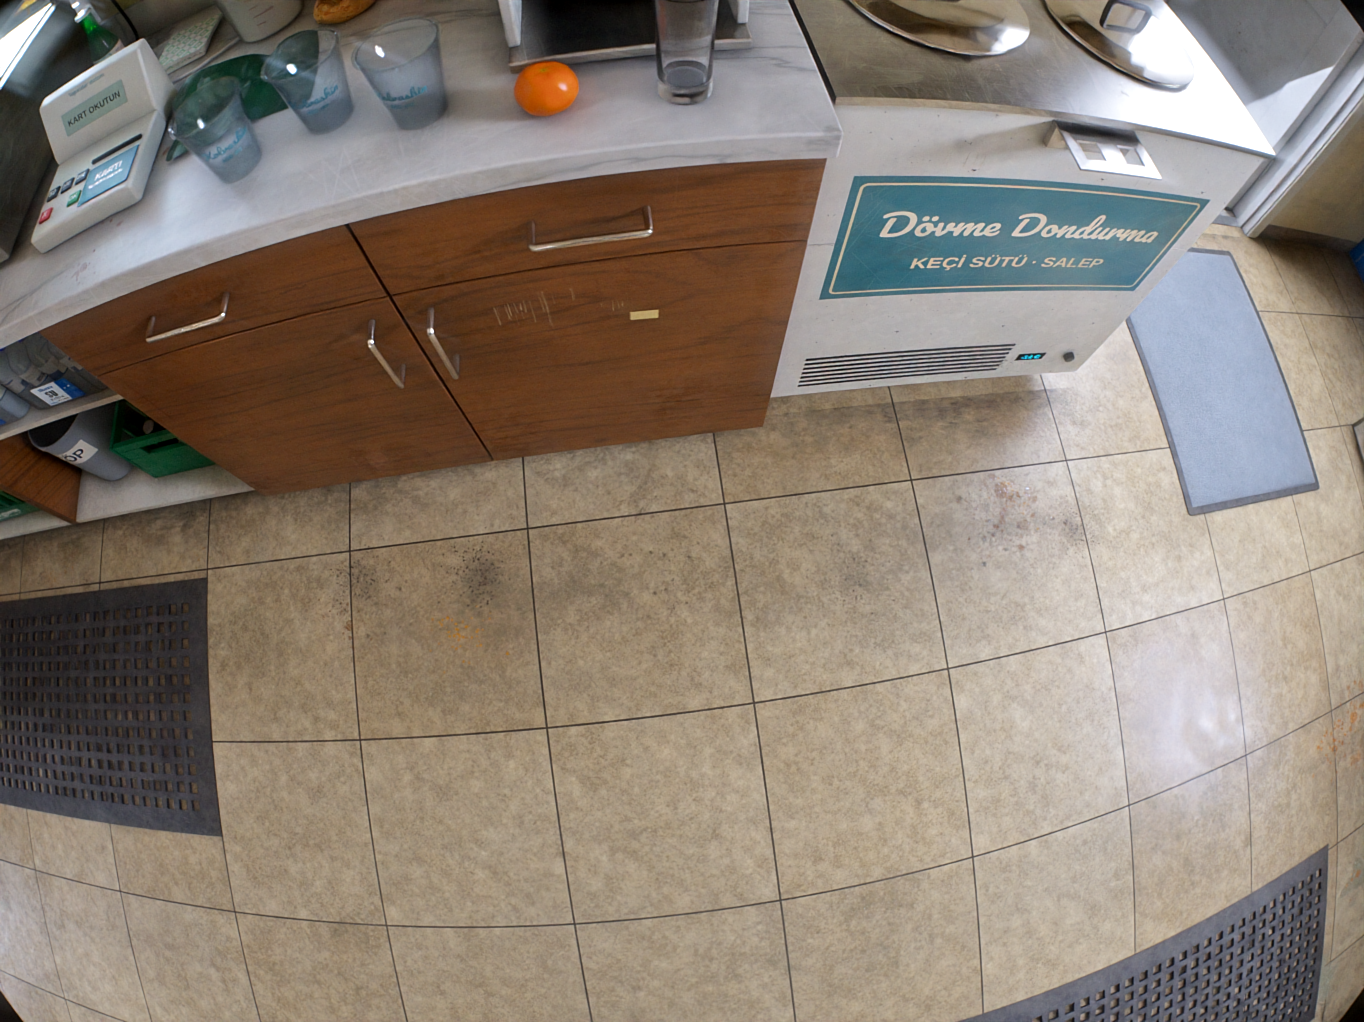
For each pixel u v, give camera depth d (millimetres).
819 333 1246
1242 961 1156
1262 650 1400
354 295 839
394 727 1379
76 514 1385
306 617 1441
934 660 1418
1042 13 782
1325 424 1584
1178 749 1343
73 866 1232
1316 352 1658
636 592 1461
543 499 1516
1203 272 1713
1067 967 1209
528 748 1372
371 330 893
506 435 1324
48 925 1166
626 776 1358
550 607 1452
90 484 1408
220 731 1363
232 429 1103
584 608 1452
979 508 1509
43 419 978
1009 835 1308
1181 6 1667
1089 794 1325
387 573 1470
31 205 687
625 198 762
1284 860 1233
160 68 657
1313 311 1706
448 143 659
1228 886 1231
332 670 1410
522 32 676
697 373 1196
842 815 1332
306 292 809
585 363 1113
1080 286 1142
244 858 1281
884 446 1548
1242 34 1423
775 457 1541
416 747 1368
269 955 1215
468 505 1512
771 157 689
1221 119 740
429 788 1345
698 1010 1214
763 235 859
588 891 1290
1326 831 1242
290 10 733
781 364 1344
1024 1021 1168
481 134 662
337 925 1249
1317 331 1682
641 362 1136
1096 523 1498
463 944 1250
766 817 1333
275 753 1354
